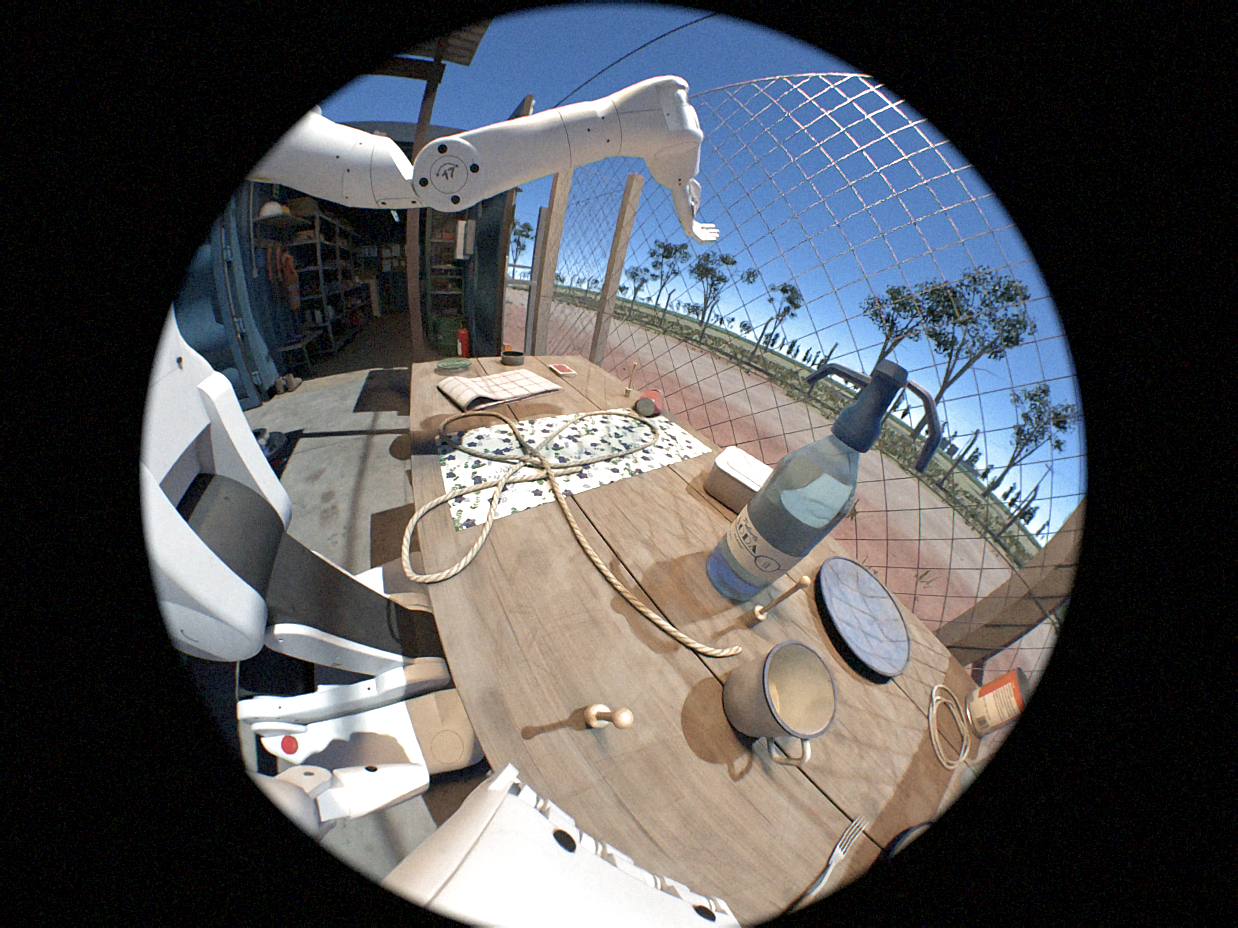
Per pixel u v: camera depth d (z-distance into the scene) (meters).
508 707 0.166
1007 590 0.200
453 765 0.275
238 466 0.125
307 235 1.361
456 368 0.641
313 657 0.190
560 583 0.275
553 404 0.622
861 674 0.223
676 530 0.381
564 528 0.338
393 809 0.266
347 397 1.684
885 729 0.157
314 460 1.090
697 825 0.107
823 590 0.305
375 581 0.489
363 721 0.266
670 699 0.198
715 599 0.297
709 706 0.195
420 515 0.285
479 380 0.635
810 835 0.083
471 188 0.180
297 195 0.966
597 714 0.157
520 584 0.262
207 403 0.080
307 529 0.793
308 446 1.151
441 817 0.304
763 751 0.159
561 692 0.187
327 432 1.300
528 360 0.875
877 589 0.331
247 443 0.135
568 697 0.185
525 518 0.335
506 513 0.332
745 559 0.264
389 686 0.292
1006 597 0.185
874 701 0.190
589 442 0.516
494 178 0.182
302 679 0.260
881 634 0.271
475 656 0.192
